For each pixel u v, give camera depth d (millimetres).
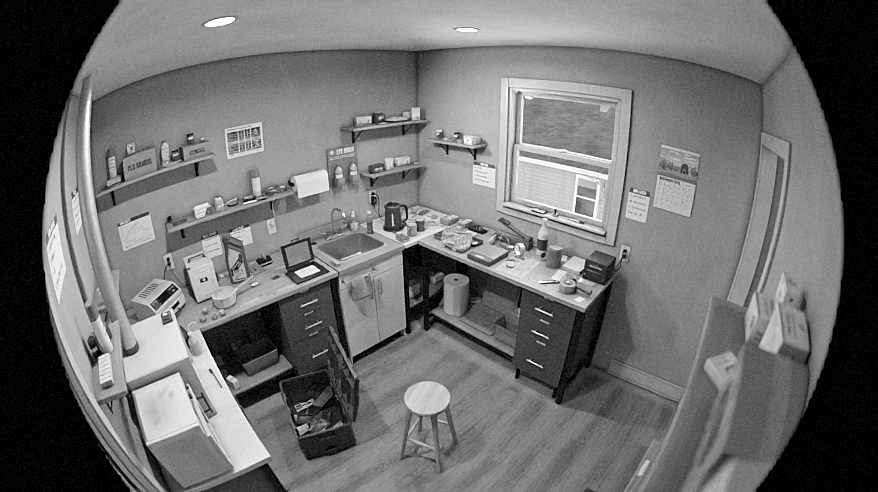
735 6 457
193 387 1159
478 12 1359
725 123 1647
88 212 799
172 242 2089
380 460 2052
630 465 1862
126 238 1775
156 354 1093
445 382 2751
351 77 2819
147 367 1009
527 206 2954
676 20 873
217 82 2020
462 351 3096
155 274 2018
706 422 374
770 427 204
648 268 2326
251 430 1224
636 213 2289
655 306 2347
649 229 2252
